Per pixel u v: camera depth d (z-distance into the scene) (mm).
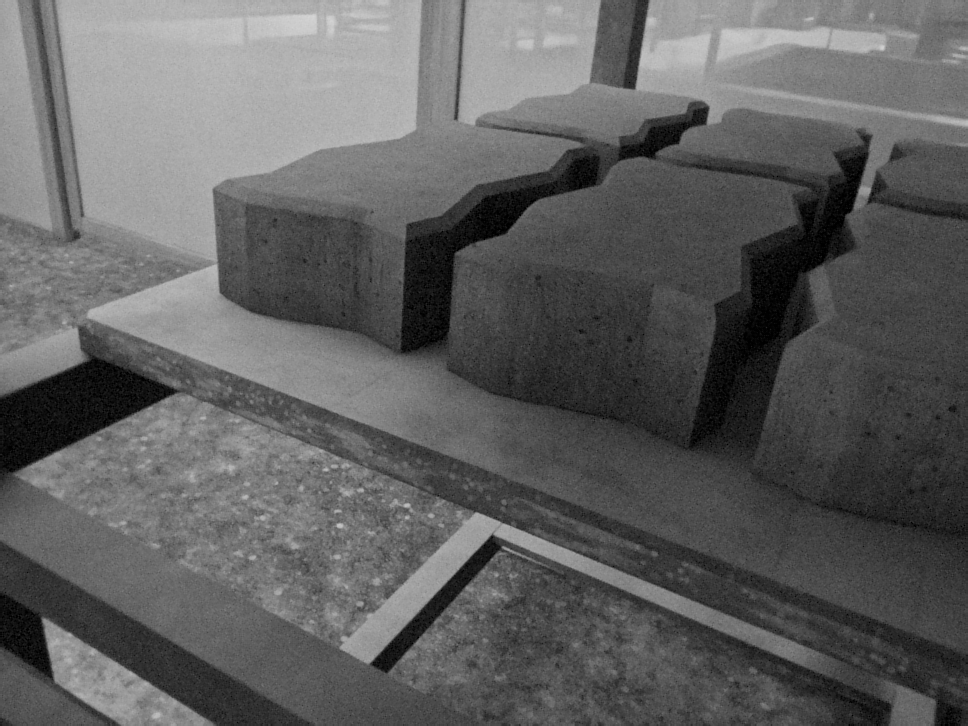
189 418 1407
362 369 371
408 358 384
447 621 1043
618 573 905
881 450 290
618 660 1009
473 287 349
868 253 382
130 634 303
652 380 334
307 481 1277
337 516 1208
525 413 349
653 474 316
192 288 435
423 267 376
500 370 354
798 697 981
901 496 296
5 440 368
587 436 337
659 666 1006
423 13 1394
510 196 446
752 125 648
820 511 304
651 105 692
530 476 308
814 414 297
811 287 350
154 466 1279
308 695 275
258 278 405
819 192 516
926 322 312
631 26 860
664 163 509
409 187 416
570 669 990
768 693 982
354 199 391
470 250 348
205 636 294
